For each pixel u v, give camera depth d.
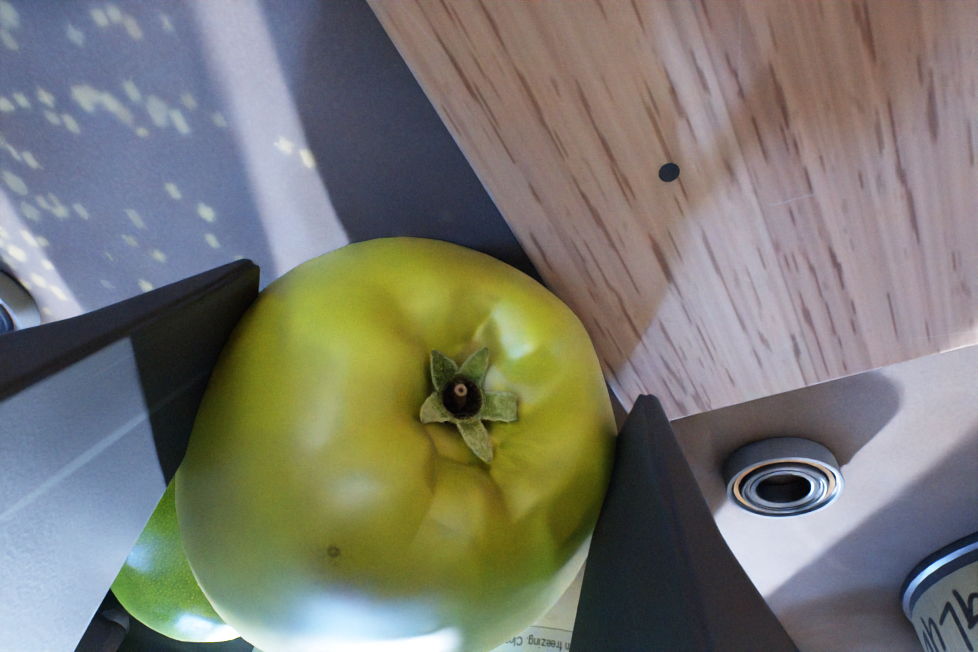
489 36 0.080
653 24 0.076
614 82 0.082
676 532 0.060
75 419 0.060
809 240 0.094
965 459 0.148
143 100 0.115
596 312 0.110
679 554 0.057
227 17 0.102
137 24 0.105
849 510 0.169
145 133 0.120
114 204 0.134
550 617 0.166
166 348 0.071
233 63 0.108
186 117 0.117
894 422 0.143
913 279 0.096
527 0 0.077
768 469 0.151
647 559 0.063
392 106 0.108
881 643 0.221
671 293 0.105
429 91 0.087
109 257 0.146
